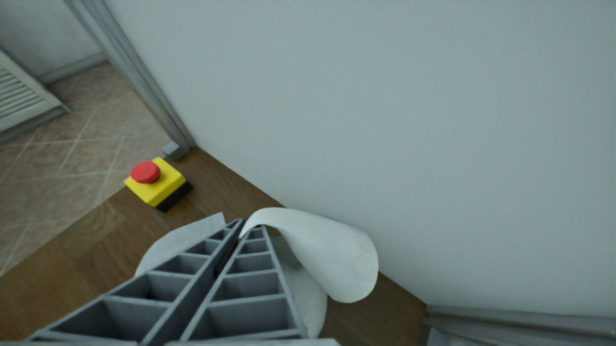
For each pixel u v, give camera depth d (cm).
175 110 35.9
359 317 29.9
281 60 13.8
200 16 15.3
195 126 35.7
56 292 29.0
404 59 9.4
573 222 10.1
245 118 22.7
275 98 17.1
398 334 29.1
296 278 12.4
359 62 10.8
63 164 130.1
